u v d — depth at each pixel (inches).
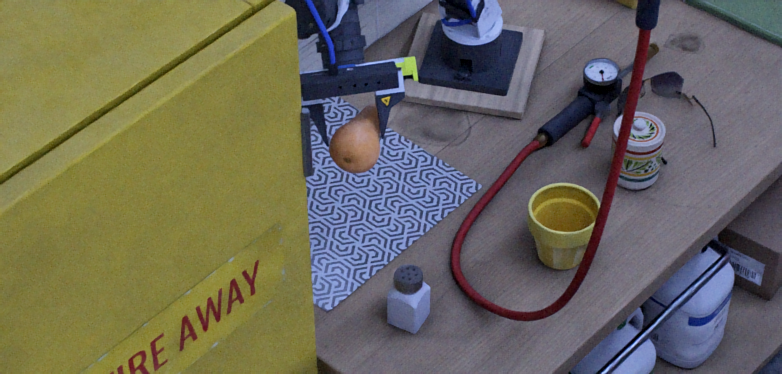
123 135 69.38
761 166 108.86
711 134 110.81
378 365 98.36
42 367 72.91
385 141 110.44
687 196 107.15
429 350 99.08
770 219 136.84
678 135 110.77
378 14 115.89
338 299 101.60
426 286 99.01
